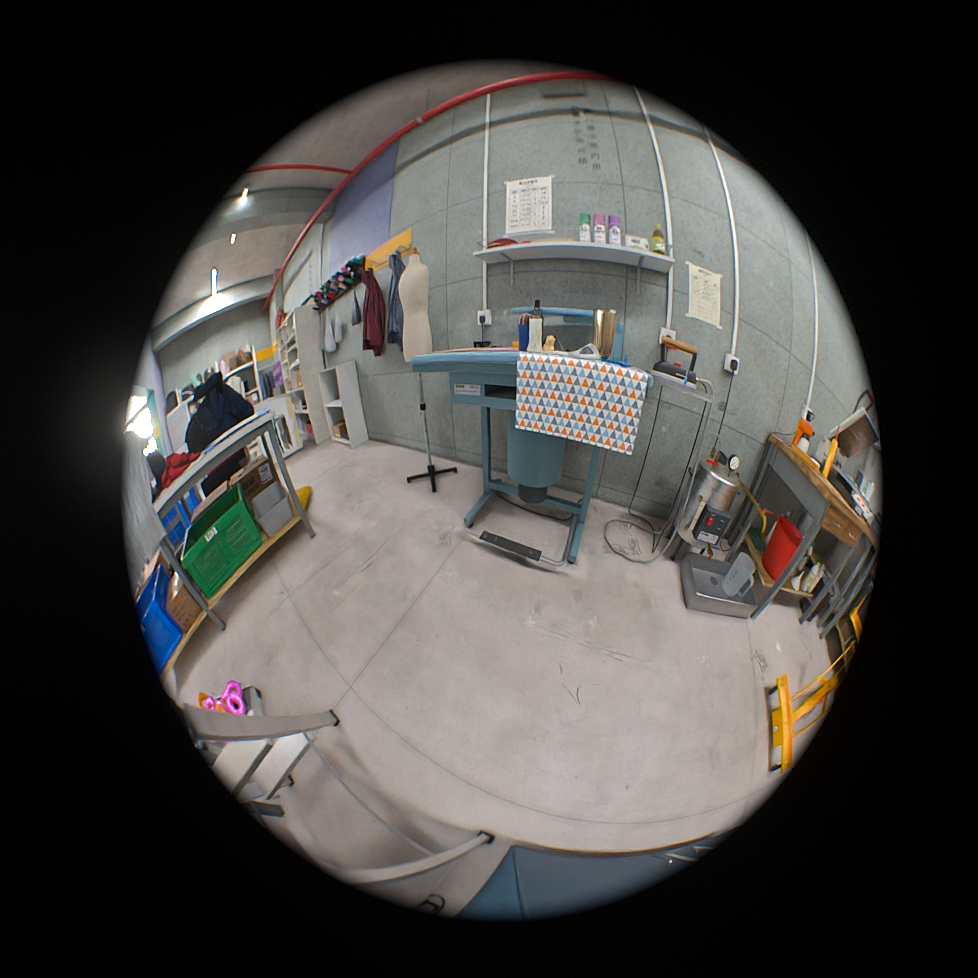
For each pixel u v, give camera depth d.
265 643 0.550
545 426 0.741
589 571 1.060
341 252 1.320
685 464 1.125
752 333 0.537
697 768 0.227
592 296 0.957
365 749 0.395
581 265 0.885
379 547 1.164
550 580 1.031
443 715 0.559
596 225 0.643
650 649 0.698
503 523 1.349
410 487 1.642
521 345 0.766
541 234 0.862
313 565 0.998
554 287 1.018
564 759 0.430
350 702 0.519
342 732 0.414
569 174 0.552
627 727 0.475
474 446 1.814
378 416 2.194
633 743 0.420
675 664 0.613
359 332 1.766
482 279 1.145
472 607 0.920
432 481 1.631
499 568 1.091
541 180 0.634
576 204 0.673
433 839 0.179
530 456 1.021
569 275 0.945
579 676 0.668
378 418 2.208
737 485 0.686
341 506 1.441
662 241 0.537
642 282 0.785
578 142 0.358
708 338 0.735
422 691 0.619
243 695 0.262
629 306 0.892
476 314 1.288
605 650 0.736
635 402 0.571
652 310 0.839
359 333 1.772
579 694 0.612
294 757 0.171
